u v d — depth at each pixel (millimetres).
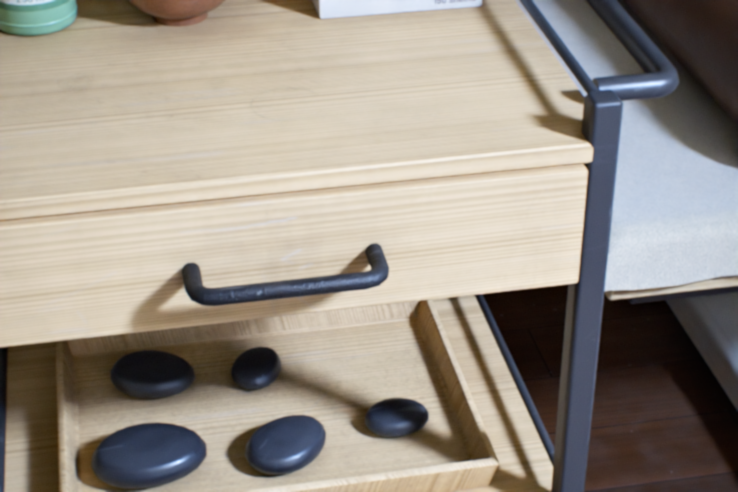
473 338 1339
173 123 985
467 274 987
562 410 1085
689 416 1988
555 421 1979
